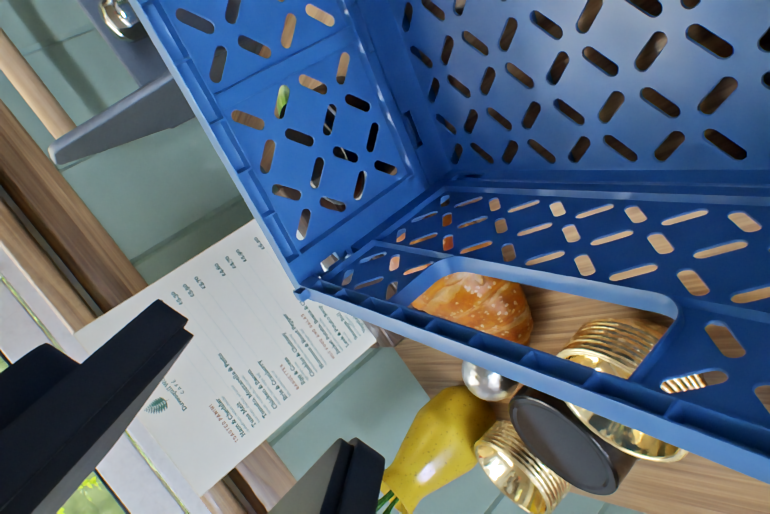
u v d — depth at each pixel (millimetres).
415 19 286
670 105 224
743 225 231
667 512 389
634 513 721
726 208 200
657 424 136
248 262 456
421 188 320
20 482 51
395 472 462
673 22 199
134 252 553
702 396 139
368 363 623
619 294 182
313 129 281
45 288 474
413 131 315
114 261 543
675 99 213
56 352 73
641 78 218
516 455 407
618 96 238
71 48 572
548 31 245
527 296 364
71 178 546
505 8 244
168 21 233
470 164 318
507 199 276
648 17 203
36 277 473
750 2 179
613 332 274
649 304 176
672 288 175
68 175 545
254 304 452
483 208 278
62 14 576
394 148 313
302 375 457
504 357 184
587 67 231
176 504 579
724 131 207
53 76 560
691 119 213
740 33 186
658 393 140
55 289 476
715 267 176
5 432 54
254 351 445
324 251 286
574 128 253
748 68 190
